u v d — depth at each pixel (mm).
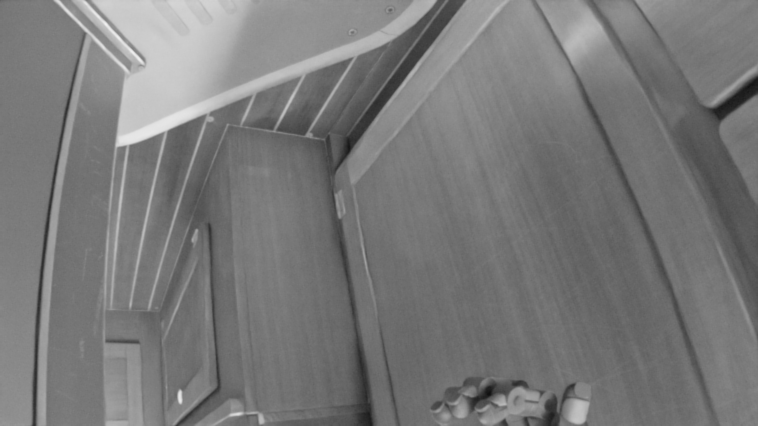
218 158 898
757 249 289
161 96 427
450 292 568
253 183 822
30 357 212
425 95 638
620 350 369
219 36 383
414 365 616
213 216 893
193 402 899
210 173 954
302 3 372
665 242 340
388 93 833
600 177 403
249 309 711
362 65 793
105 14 336
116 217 1045
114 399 1373
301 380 695
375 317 701
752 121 281
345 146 938
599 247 399
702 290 309
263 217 800
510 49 510
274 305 734
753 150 280
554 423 269
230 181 802
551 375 428
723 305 293
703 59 314
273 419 647
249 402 643
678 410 316
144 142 849
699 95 317
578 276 415
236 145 843
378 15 396
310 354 722
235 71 421
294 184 863
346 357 748
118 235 1115
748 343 274
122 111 431
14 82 246
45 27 281
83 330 256
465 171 563
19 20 257
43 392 212
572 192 429
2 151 228
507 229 498
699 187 333
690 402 309
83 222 282
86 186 293
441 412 293
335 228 859
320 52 422
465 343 537
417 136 654
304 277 782
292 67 432
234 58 408
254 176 830
